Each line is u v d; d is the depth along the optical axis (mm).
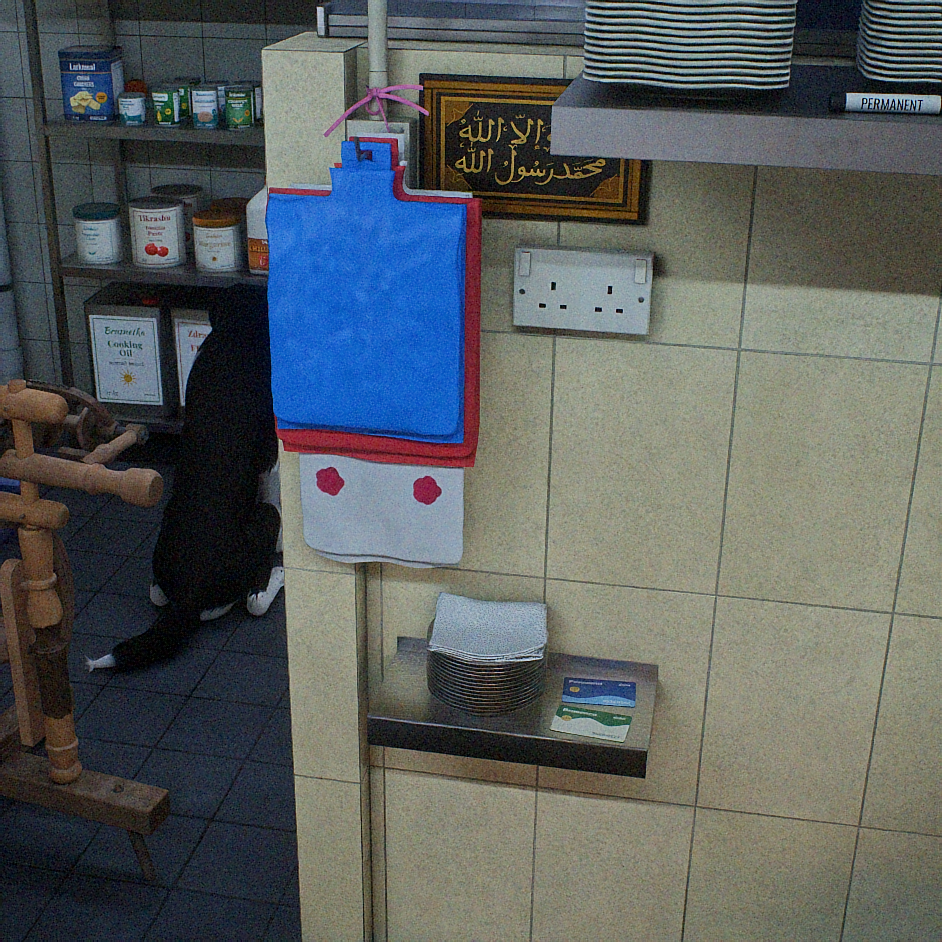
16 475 2246
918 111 1107
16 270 4592
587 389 1552
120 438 2346
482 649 1588
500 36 1489
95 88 3803
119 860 2570
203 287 4232
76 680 3129
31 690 2437
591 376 1545
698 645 1652
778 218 1439
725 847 1758
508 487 1618
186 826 2665
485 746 1585
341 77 1427
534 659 1551
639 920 1830
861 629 1604
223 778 2805
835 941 1784
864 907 1755
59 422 2428
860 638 1609
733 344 1500
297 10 4083
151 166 4360
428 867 1862
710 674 1665
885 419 1501
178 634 3217
